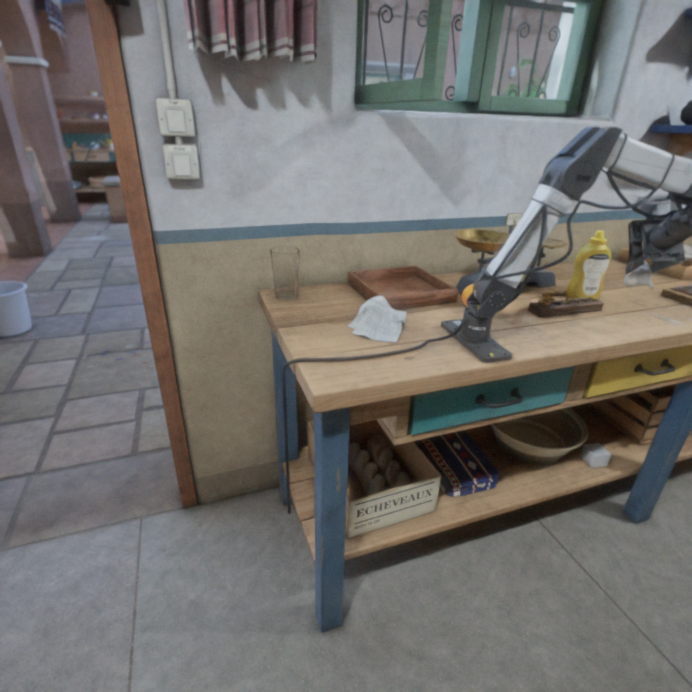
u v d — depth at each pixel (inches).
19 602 48.18
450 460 56.14
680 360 46.83
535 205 33.63
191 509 60.31
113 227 216.39
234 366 53.76
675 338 41.98
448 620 47.60
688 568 54.10
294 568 52.70
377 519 47.68
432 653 44.56
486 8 51.05
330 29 41.91
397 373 33.72
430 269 57.27
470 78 53.91
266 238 48.41
